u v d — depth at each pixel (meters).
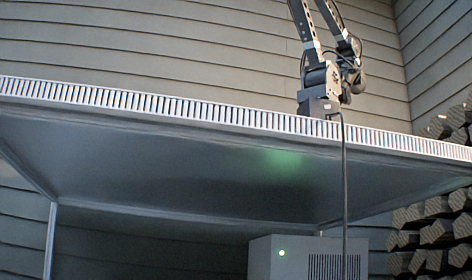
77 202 1.865
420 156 0.905
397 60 2.799
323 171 1.131
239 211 1.833
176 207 1.834
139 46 2.297
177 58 2.343
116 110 0.741
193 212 1.939
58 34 2.190
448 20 2.264
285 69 2.500
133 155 1.080
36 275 1.751
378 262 2.250
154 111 0.755
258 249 1.381
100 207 1.881
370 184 1.255
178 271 1.964
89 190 1.613
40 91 0.707
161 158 1.091
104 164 1.191
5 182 1.849
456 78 2.180
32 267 1.760
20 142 1.031
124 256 1.910
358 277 1.289
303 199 1.512
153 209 1.942
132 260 1.914
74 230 1.889
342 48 1.248
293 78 2.502
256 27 2.549
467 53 2.075
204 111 0.781
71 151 1.082
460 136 1.418
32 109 0.731
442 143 0.922
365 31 2.807
